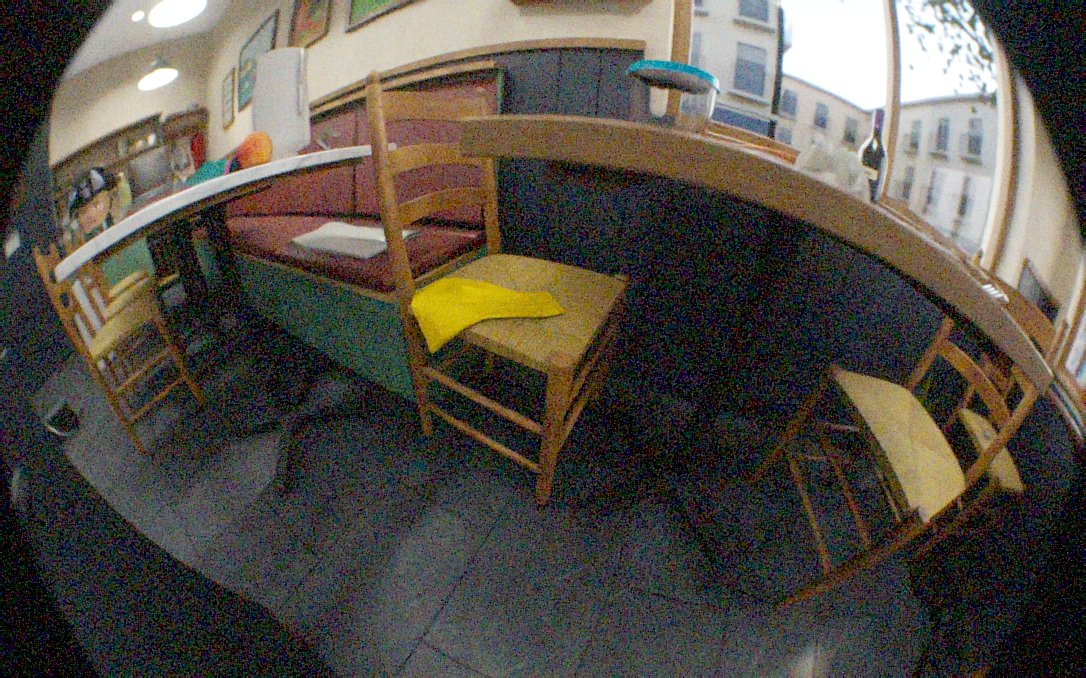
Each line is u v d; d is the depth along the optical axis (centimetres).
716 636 42.4
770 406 90.9
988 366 29.1
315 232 88.4
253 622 23.4
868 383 45.8
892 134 37.7
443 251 79.1
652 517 69.3
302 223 113.1
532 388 106.1
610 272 93.6
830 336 70.8
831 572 33.8
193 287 100.6
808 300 69.9
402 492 70.0
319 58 83.6
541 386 107.2
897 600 30.1
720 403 54.8
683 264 82.8
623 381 111.9
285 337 117.9
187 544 37.1
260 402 85.0
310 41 76.3
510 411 59.5
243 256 98.8
